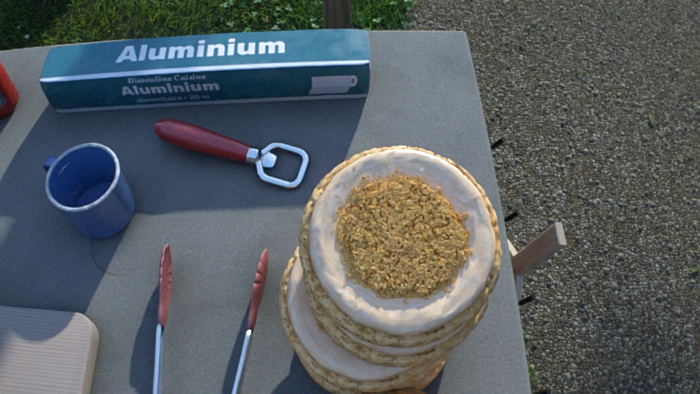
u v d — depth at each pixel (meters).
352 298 0.293
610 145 1.594
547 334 1.317
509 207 1.485
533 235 1.447
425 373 0.361
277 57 0.516
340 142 0.528
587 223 1.466
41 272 0.459
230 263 0.467
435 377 0.423
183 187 0.502
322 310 0.323
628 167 1.557
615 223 1.467
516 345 0.435
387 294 0.295
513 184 1.523
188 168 0.512
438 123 0.540
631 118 1.647
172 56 0.517
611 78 1.726
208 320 0.443
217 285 0.457
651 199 1.506
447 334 0.298
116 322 0.440
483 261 0.298
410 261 0.298
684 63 1.777
